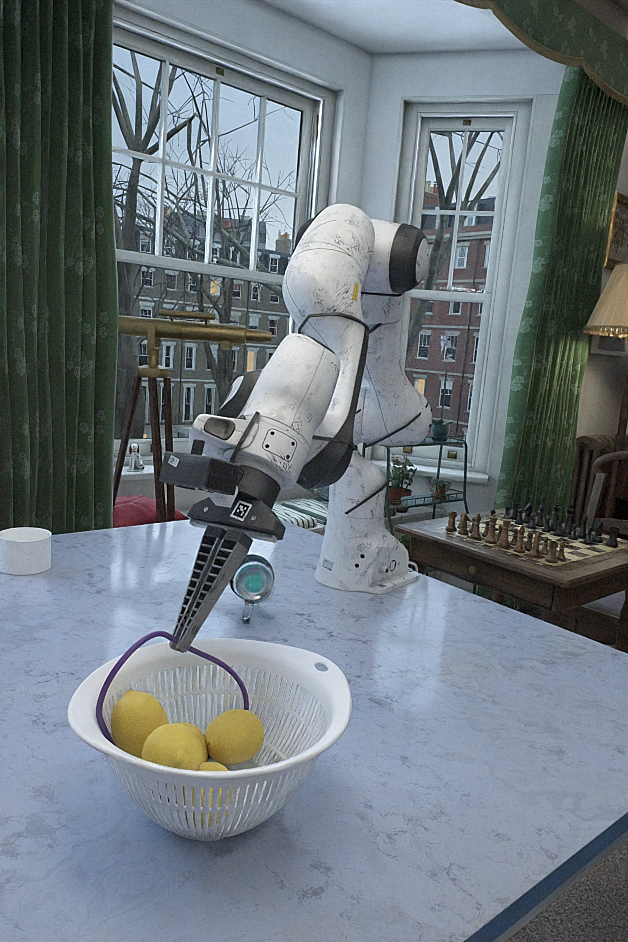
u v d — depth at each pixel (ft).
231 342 7.473
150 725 2.164
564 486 11.547
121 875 1.950
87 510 6.254
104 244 5.845
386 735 2.772
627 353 12.556
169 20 9.210
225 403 2.802
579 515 11.920
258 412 2.489
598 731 2.931
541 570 6.027
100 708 2.063
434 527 7.231
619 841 2.508
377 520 4.414
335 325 3.111
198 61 10.008
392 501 10.204
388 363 4.090
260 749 2.461
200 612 2.337
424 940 1.814
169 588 4.188
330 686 2.341
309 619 3.886
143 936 1.758
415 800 2.382
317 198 11.518
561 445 11.274
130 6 8.898
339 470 2.925
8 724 2.639
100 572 4.368
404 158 11.742
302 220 11.710
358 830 2.211
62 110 5.451
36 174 5.381
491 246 11.831
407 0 9.602
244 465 2.474
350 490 4.330
